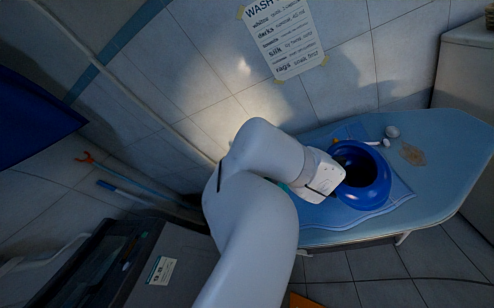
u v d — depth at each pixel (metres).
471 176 0.249
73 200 0.597
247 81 0.505
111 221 0.620
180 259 0.507
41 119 0.414
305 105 0.561
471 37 0.310
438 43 0.413
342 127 0.539
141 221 0.551
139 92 0.539
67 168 0.623
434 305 0.441
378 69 0.471
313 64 0.464
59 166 0.602
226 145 0.712
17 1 0.359
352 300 0.524
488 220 0.441
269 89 0.522
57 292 0.426
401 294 0.482
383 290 0.508
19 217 0.480
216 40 0.427
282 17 0.389
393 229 0.255
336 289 0.571
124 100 0.565
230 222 0.091
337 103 0.554
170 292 0.428
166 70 0.484
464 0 0.341
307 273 0.665
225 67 0.476
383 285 0.518
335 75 0.487
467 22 0.372
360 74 0.483
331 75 0.487
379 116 0.495
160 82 0.512
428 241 0.551
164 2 0.369
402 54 0.439
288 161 0.170
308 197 0.224
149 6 0.373
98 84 0.521
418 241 0.567
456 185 0.251
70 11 0.377
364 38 0.416
